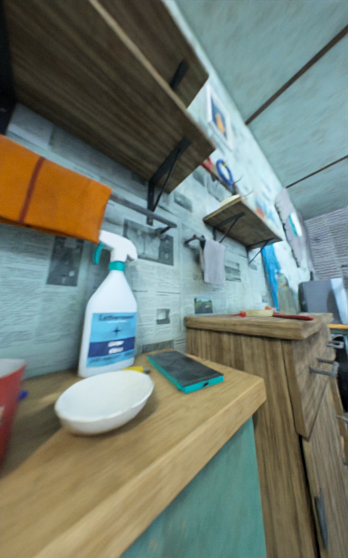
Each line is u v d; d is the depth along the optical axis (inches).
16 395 4.22
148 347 14.63
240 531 6.52
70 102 11.31
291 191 87.41
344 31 36.65
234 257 30.27
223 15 34.70
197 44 38.14
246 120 54.16
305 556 8.49
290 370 10.22
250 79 44.45
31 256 10.23
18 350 9.06
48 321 10.21
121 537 3.25
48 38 8.63
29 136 11.33
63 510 3.10
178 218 21.08
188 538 4.97
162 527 4.51
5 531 2.82
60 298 10.87
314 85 45.74
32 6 7.71
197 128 13.00
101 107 11.60
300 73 43.17
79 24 8.21
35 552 2.57
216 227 26.54
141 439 4.78
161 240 18.17
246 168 46.67
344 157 67.47
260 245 34.61
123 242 12.55
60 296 10.89
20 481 3.63
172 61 16.17
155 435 4.92
